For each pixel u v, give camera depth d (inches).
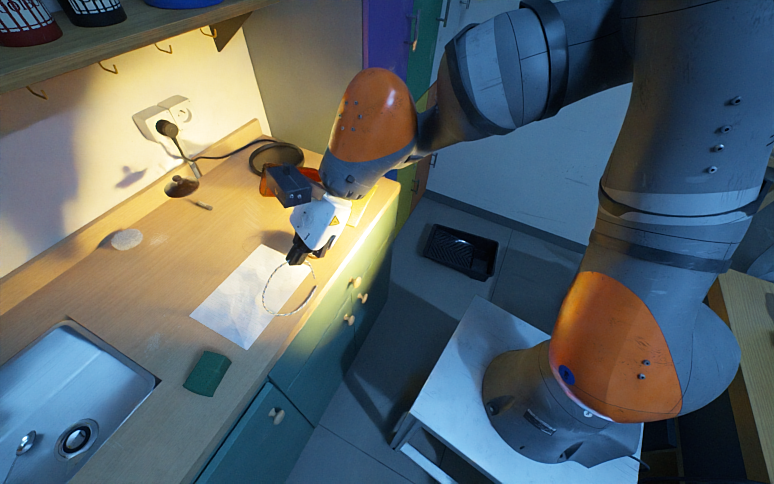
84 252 29.80
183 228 32.90
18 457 23.84
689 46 9.60
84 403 26.79
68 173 27.03
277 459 36.75
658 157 11.88
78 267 29.22
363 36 30.80
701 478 22.93
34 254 27.04
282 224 33.95
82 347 28.00
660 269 12.90
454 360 30.15
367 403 54.86
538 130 63.23
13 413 24.99
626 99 53.17
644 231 13.13
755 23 8.64
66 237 28.49
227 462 24.76
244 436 25.81
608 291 14.29
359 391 56.06
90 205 29.46
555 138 62.82
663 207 12.43
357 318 46.30
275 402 29.21
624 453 21.64
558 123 60.63
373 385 56.82
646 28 10.67
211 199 35.89
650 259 13.03
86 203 29.11
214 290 28.36
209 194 36.41
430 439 51.83
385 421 53.20
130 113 29.56
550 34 12.55
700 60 9.60
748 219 12.04
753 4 8.48
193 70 33.38
